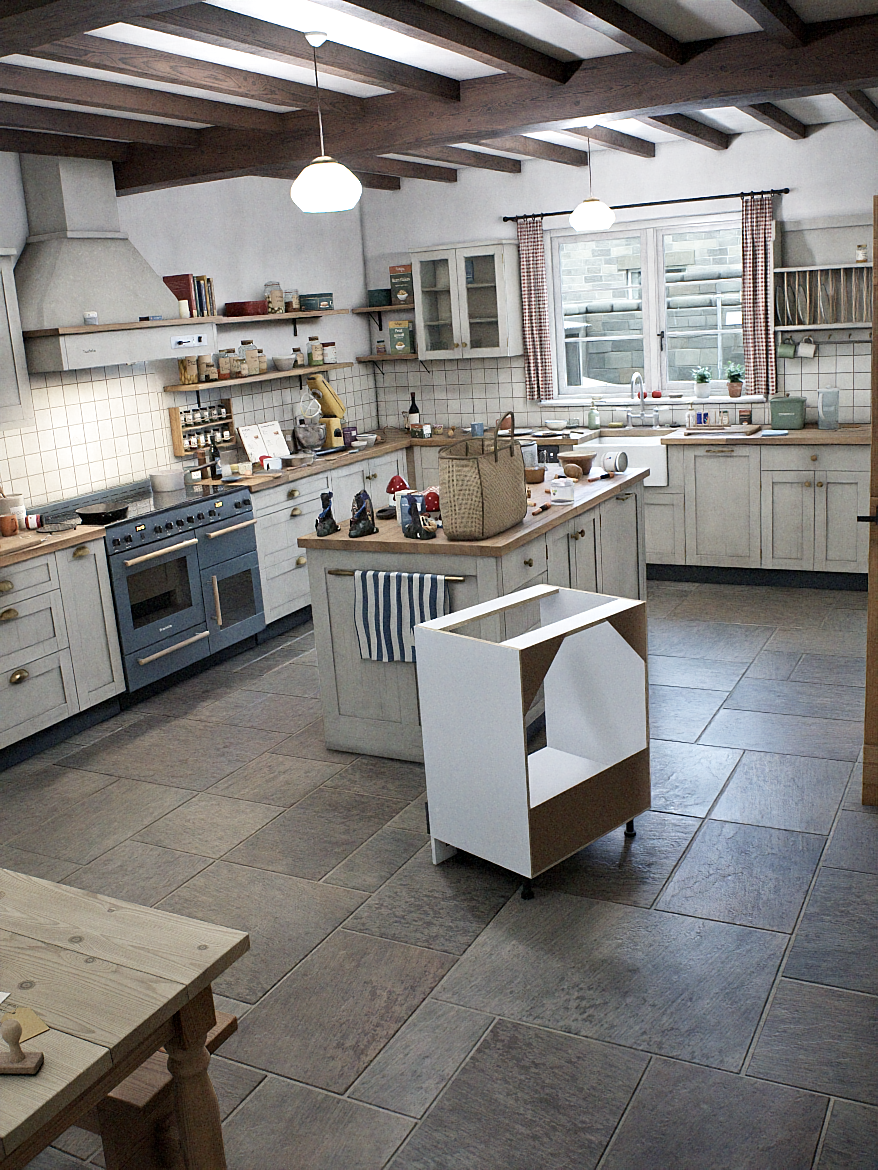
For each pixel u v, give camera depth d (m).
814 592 6.429
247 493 5.933
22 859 3.836
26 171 5.186
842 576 6.412
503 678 3.177
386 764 4.443
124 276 5.440
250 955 3.160
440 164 7.150
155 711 5.246
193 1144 1.904
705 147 6.676
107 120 4.635
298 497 6.364
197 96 4.404
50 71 3.746
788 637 5.650
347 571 4.328
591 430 7.241
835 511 6.289
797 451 6.297
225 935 1.867
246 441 6.643
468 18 3.512
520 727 3.170
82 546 4.906
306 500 6.434
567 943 3.109
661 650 5.598
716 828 3.708
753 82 3.984
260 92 4.090
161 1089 1.954
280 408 7.142
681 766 4.216
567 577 4.714
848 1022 2.668
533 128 4.506
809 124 6.362
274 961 3.122
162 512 5.347
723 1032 2.674
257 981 3.031
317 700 5.239
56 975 1.777
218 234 6.517
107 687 5.091
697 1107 2.428
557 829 3.335
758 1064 2.550
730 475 6.521
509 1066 2.615
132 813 4.151
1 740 4.559
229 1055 2.724
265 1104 2.540
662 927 3.150
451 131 4.571
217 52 3.705
